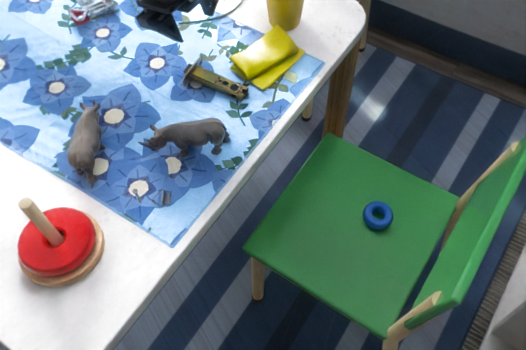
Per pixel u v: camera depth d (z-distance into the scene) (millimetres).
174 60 906
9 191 772
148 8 725
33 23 957
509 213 1299
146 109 849
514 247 1254
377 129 1443
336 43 922
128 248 719
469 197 950
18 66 902
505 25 1417
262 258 946
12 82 883
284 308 1180
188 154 800
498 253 1243
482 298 1187
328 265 936
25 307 679
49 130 829
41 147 812
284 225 980
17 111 850
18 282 697
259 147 806
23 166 794
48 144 814
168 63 902
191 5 726
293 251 951
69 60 909
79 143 741
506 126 1439
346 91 1116
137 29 948
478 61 1540
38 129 830
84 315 671
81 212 711
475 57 1536
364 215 968
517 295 1136
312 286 916
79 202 760
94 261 698
